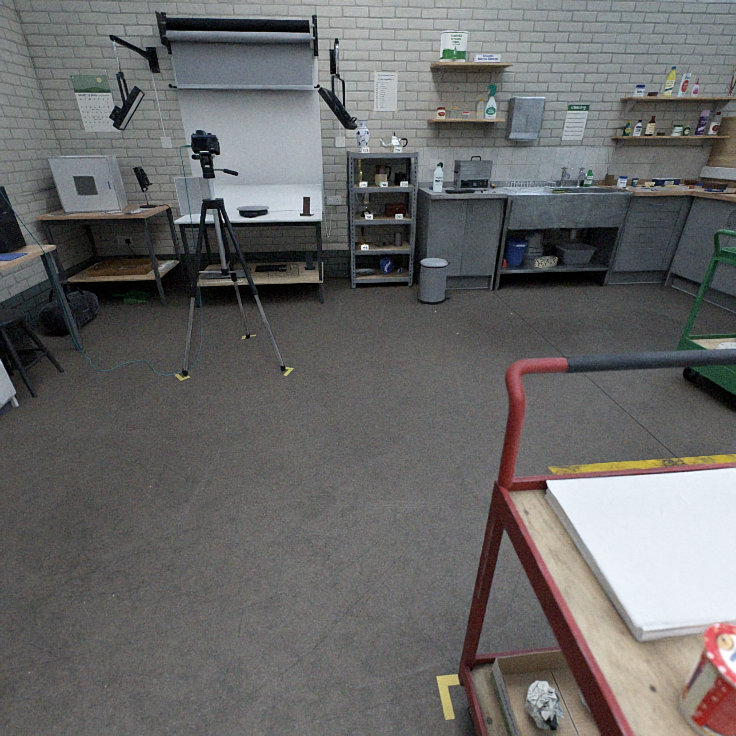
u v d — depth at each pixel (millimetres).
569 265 4237
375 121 3899
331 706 1111
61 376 2675
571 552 633
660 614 524
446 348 3014
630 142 4189
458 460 1962
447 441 2085
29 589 1404
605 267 4166
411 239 4046
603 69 3868
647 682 482
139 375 2683
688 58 3889
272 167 3991
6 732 1065
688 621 517
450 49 3549
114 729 1070
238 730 1067
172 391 2510
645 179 4358
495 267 4180
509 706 877
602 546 612
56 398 2446
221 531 1610
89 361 2855
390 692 1139
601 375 2662
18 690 1146
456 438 2106
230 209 3879
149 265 3873
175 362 2838
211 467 1925
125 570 1465
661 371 2705
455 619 1312
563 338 3159
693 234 3907
